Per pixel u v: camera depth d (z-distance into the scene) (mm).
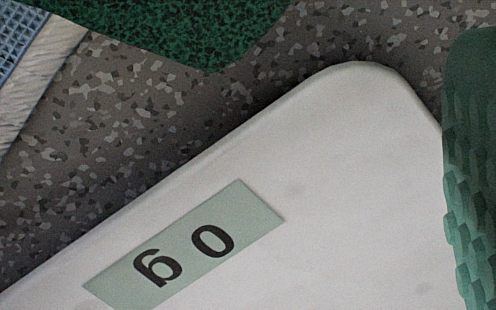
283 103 238
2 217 264
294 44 247
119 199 269
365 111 244
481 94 54
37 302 264
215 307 281
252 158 246
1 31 225
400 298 297
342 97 239
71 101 244
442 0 248
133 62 240
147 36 205
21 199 261
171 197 249
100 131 252
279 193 256
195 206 253
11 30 225
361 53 253
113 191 266
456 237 68
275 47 246
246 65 248
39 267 260
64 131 249
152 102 249
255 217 260
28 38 227
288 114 239
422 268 289
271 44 245
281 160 249
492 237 55
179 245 260
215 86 250
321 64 253
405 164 259
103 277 262
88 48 234
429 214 274
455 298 303
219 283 274
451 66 64
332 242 273
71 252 255
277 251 271
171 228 256
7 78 233
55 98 242
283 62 250
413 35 253
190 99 251
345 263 280
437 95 269
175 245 260
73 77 239
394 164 258
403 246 281
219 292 277
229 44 210
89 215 270
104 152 257
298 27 244
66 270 258
